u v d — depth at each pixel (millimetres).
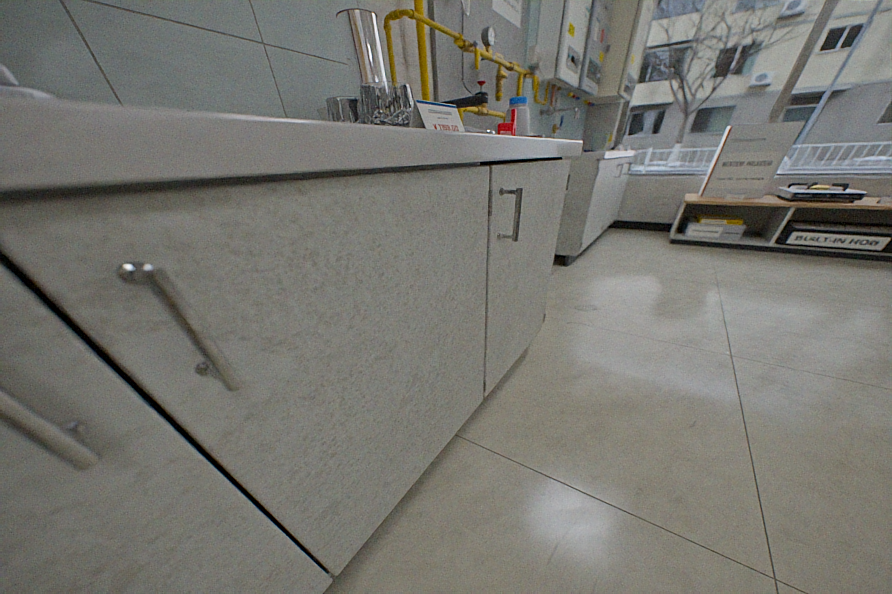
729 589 520
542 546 586
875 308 1387
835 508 631
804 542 578
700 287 1657
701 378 1000
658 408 890
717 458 740
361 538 493
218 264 207
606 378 1014
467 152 371
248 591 326
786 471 705
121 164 146
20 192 146
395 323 389
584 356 1128
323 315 293
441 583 539
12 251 139
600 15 1742
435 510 651
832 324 1275
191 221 188
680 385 973
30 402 158
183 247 189
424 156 312
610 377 1018
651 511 636
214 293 211
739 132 2049
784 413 859
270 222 226
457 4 1053
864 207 1814
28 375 154
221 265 209
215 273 208
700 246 2353
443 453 776
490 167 466
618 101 2419
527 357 1133
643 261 2075
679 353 1126
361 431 402
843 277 1720
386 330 378
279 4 662
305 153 215
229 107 647
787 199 2084
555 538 597
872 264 1890
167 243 182
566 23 1464
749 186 2174
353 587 538
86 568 200
